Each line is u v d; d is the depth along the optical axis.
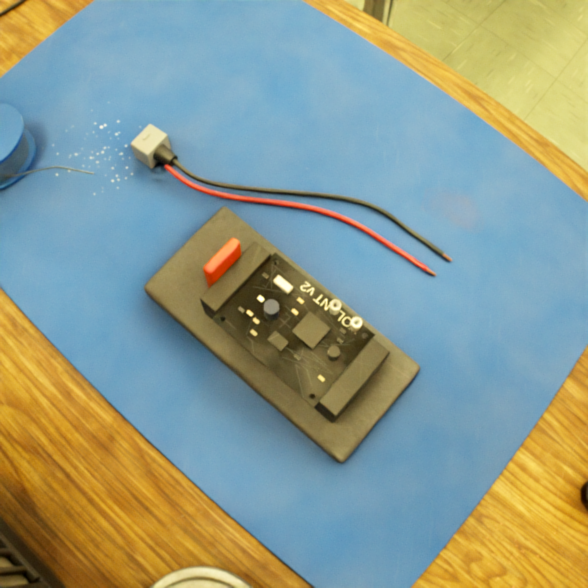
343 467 0.355
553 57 1.430
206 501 0.350
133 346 0.378
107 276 0.392
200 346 0.378
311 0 0.471
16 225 0.404
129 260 0.395
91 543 0.341
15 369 0.374
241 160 0.419
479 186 0.414
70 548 0.339
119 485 0.352
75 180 0.414
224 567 0.338
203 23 0.460
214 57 0.448
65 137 0.426
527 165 0.420
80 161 0.419
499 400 0.367
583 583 0.330
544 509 0.347
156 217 0.405
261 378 0.360
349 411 0.354
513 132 0.432
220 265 0.343
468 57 1.418
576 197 0.413
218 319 0.350
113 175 0.415
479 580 0.334
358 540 0.341
